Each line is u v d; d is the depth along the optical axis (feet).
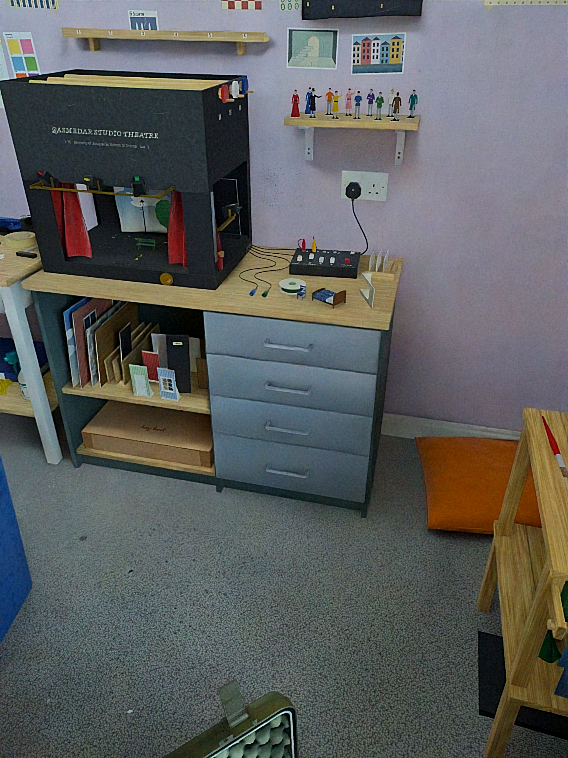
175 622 5.374
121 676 4.954
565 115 5.465
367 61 5.606
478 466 6.517
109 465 7.148
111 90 4.929
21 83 5.085
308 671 4.984
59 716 4.689
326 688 4.864
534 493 6.192
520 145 5.671
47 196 5.579
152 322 7.623
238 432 6.187
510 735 4.576
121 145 5.149
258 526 6.356
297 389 5.722
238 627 5.330
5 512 5.026
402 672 4.982
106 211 6.711
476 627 5.343
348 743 4.513
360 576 5.804
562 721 4.654
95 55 6.187
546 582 3.355
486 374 6.986
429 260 6.443
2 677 4.961
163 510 6.559
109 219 6.766
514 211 5.984
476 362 6.936
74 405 6.885
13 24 6.233
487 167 5.834
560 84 5.354
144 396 6.452
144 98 4.896
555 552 3.294
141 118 4.986
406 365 7.177
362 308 5.345
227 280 5.893
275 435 6.088
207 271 5.580
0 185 7.243
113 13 5.940
